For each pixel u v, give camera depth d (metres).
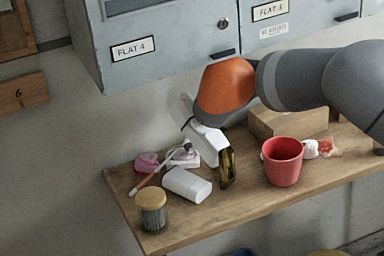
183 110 1.580
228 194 1.541
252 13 1.317
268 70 1.265
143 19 1.218
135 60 1.257
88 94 1.541
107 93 1.269
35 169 1.587
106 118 1.599
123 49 1.231
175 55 1.291
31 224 1.671
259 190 1.542
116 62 1.241
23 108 1.423
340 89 1.071
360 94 1.050
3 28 1.354
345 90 1.064
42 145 1.560
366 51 1.084
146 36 1.238
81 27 1.262
